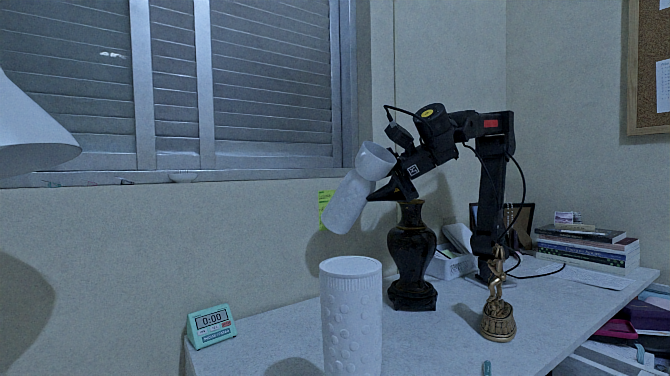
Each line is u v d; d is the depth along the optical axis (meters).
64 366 0.498
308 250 0.748
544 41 1.123
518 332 0.570
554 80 1.102
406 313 0.656
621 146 0.958
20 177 0.508
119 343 0.539
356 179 0.609
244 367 0.485
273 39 0.803
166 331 0.579
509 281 0.802
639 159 0.925
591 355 0.566
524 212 1.153
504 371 0.461
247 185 0.660
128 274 0.544
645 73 0.897
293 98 0.843
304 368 0.479
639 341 0.667
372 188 0.619
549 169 1.127
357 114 0.900
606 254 0.880
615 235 0.903
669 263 0.882
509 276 0.867
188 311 0.600
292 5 0.841
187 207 0.595
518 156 1.216
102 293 0.524
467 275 0.883
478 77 1.135
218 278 0.630
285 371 0.473
